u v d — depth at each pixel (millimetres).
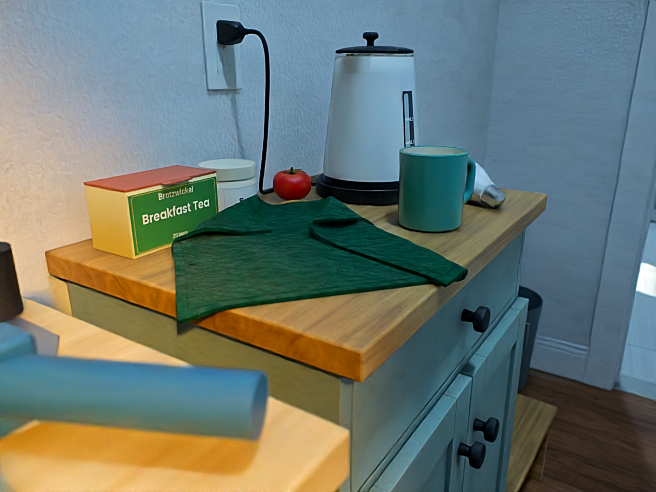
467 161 652
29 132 561
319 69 972
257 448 257
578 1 1628
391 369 499
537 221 1866
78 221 625
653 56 1547
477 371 698
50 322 383
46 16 556
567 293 1876
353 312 444
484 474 881
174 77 704
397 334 432
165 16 677
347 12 1017
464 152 662
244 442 261
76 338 361
